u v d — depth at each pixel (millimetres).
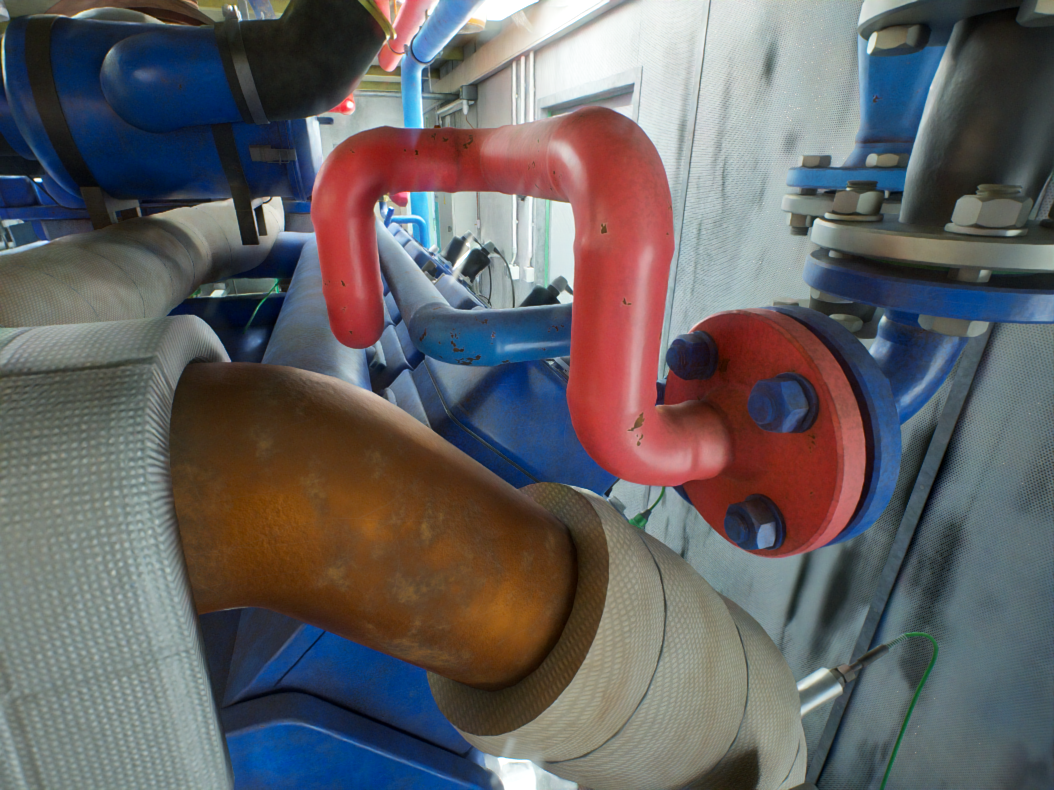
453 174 363
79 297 643
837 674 510
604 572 286
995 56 239
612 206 206
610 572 284
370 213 364
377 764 548
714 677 317
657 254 211
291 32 858
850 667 517
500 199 3466
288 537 205
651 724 291
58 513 161
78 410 172
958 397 943
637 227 206
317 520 208
